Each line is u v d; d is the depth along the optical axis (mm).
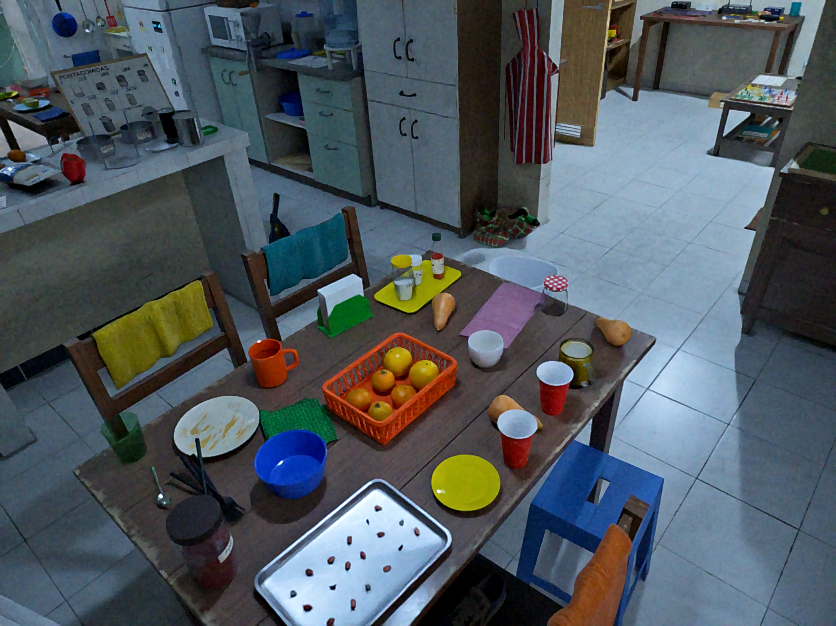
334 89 3660
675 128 5062
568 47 4509
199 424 1380
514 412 1234
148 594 1845
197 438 1262
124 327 1497
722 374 2542
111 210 2754
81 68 2555
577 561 1871
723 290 3055
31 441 2398
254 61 3960
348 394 1393
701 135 4897
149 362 1578
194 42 4393
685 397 2439
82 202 2192
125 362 1530
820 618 1695
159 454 1320
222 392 1478
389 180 3808
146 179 2343
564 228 3682
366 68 3483
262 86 4256
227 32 4117
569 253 3431
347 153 3864
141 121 2617
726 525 1951
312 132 4003
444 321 1637
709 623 1697
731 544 1895
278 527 1153
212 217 2959
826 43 2342
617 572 972
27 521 2087
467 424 1352
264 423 1359
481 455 1276
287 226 3875
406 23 3140
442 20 2984
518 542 1934
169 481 1257
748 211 3758
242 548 1119
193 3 4290
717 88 5702
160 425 1394
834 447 2194
